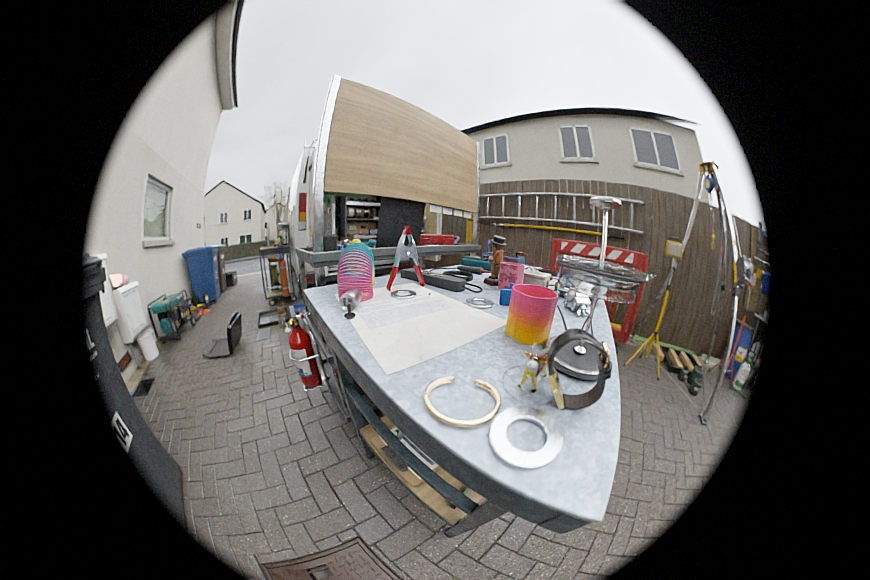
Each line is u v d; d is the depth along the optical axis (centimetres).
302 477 43.3
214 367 85.4
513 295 23.3
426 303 36.7
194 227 198.7
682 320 81.6
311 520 25.0
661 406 45.5
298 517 24.0
